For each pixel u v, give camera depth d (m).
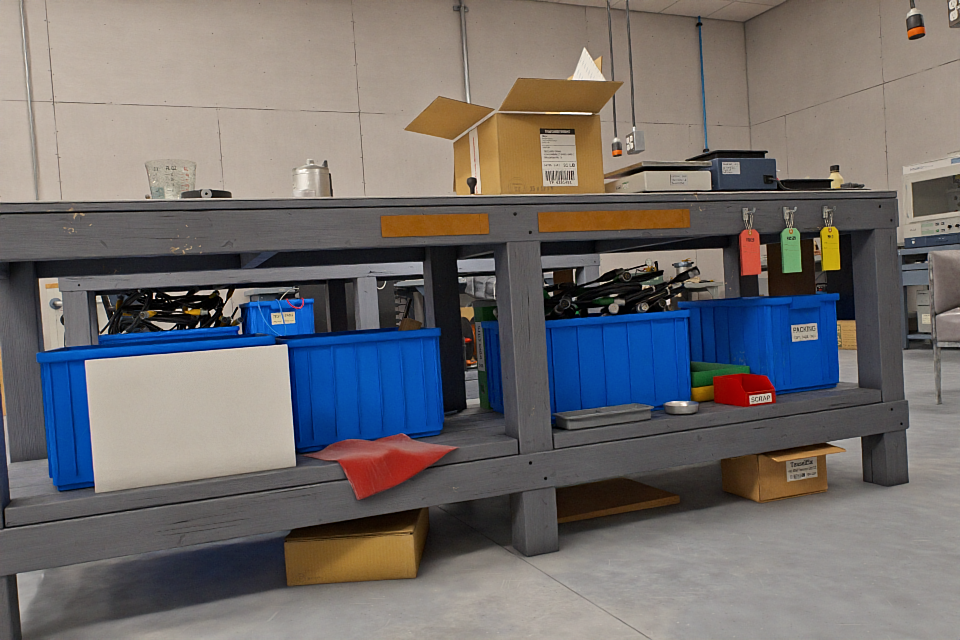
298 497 1.715
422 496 1.818
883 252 2.336
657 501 2.295
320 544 1.823
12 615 1.536
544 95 1.979
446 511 2.391
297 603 1.716
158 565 2.045
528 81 1.902
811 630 1.423
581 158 2.101
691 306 2.670
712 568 1.766
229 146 6.705
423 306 7.313
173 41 6.526
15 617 1.560
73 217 1.555
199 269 2.264
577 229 1.961
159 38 6.484
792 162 8.394
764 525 2.053
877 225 2.324
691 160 2.268
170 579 1.928
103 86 6.321
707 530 2.042
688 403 2.179
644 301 2.236
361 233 1.764
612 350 2.153
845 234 2.561
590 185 2.111
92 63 6.289
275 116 6.855
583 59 2.223
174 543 1.624
